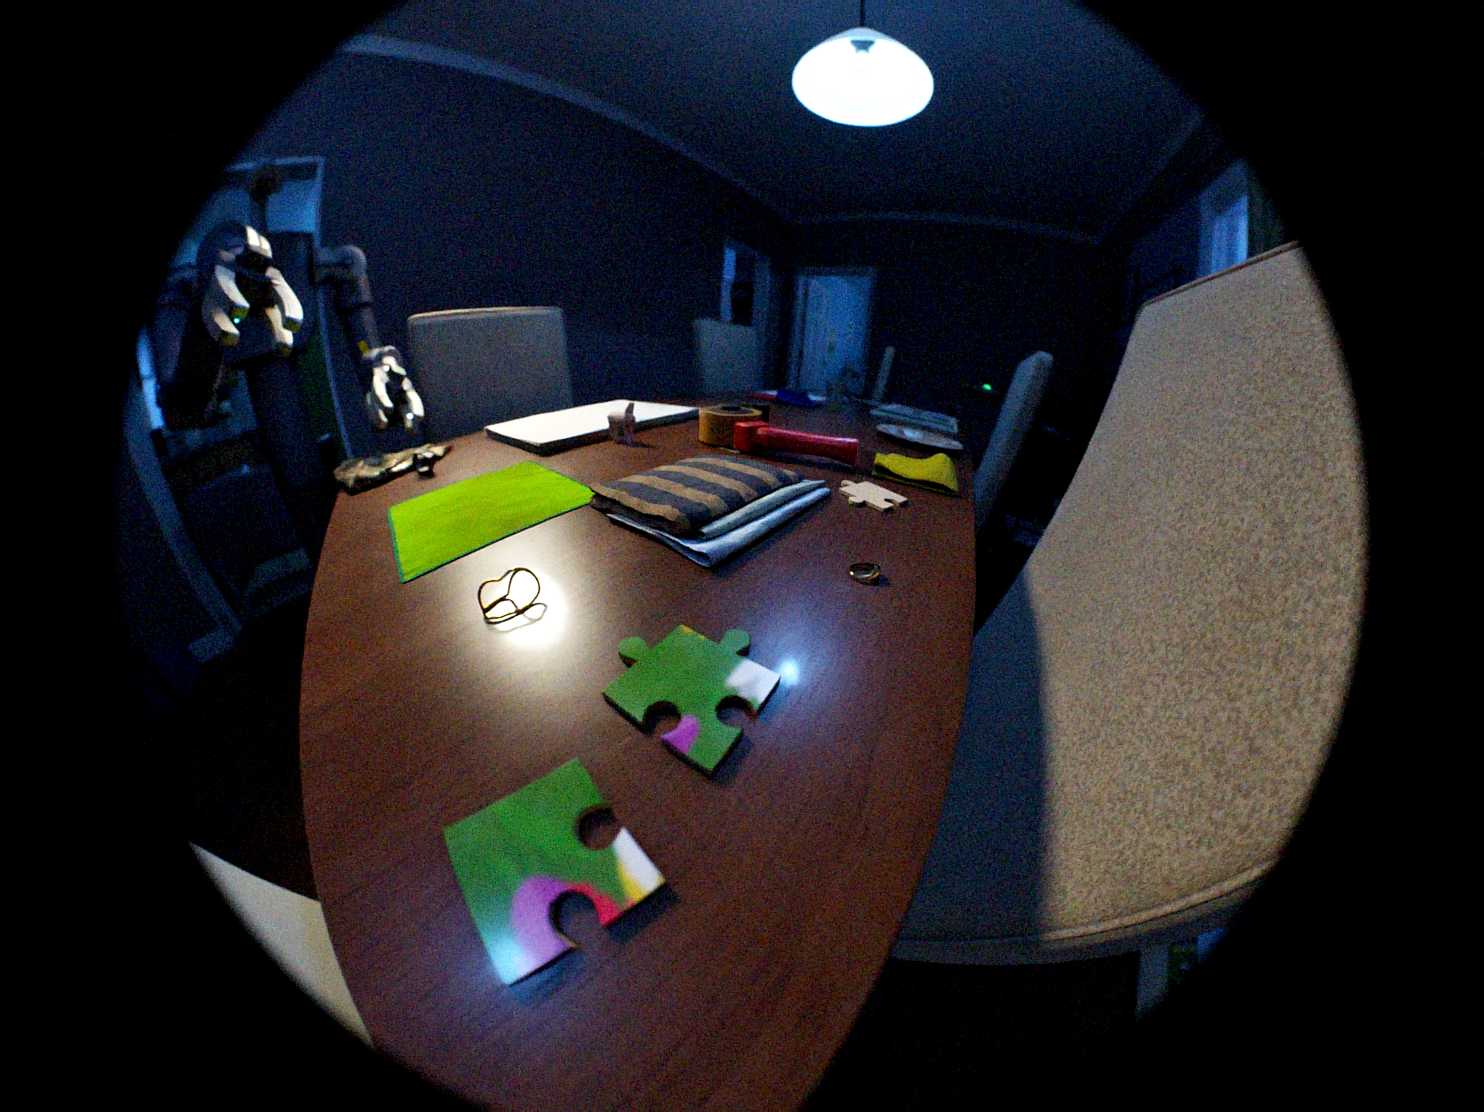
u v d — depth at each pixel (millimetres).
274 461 403
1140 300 1007
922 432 764
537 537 257
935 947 128
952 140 1177
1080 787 116
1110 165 708
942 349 2856
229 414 1054
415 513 278
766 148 1706
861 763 116
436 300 1104
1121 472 204
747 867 82
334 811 56
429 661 135
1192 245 474
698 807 100
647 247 1949
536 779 99
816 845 88
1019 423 761
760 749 123
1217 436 89
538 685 138
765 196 2530
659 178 1720
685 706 134
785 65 856
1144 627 127
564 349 875
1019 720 224
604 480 376
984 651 390
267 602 838
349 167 447
